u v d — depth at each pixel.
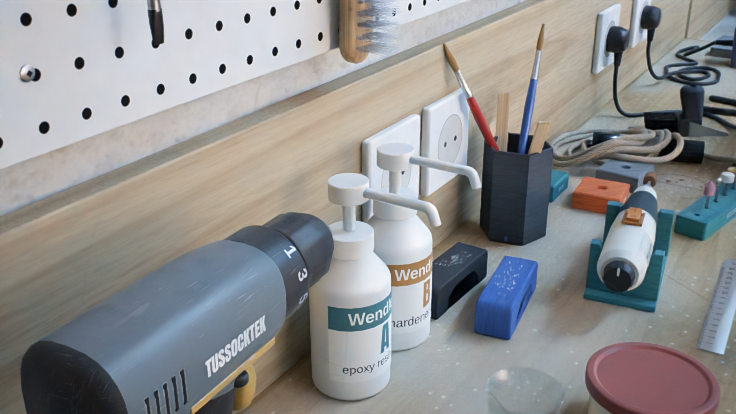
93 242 0.430
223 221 0.519
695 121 1.097
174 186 0.474
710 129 1.094
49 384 0.299
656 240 0.775
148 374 0.309
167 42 0.446
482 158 0.868
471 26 0.802
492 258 0.787
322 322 0.568
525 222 0.800
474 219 0.869
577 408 0.580
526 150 0.831
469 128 0.822
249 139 0.524
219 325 0.344
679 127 1.102
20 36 0.368
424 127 0.726
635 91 1.307
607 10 1.128
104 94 0.416
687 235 0.829
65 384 0.296
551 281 0.747
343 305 0.555
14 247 0.389
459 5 0.800
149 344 0.314
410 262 0.613
